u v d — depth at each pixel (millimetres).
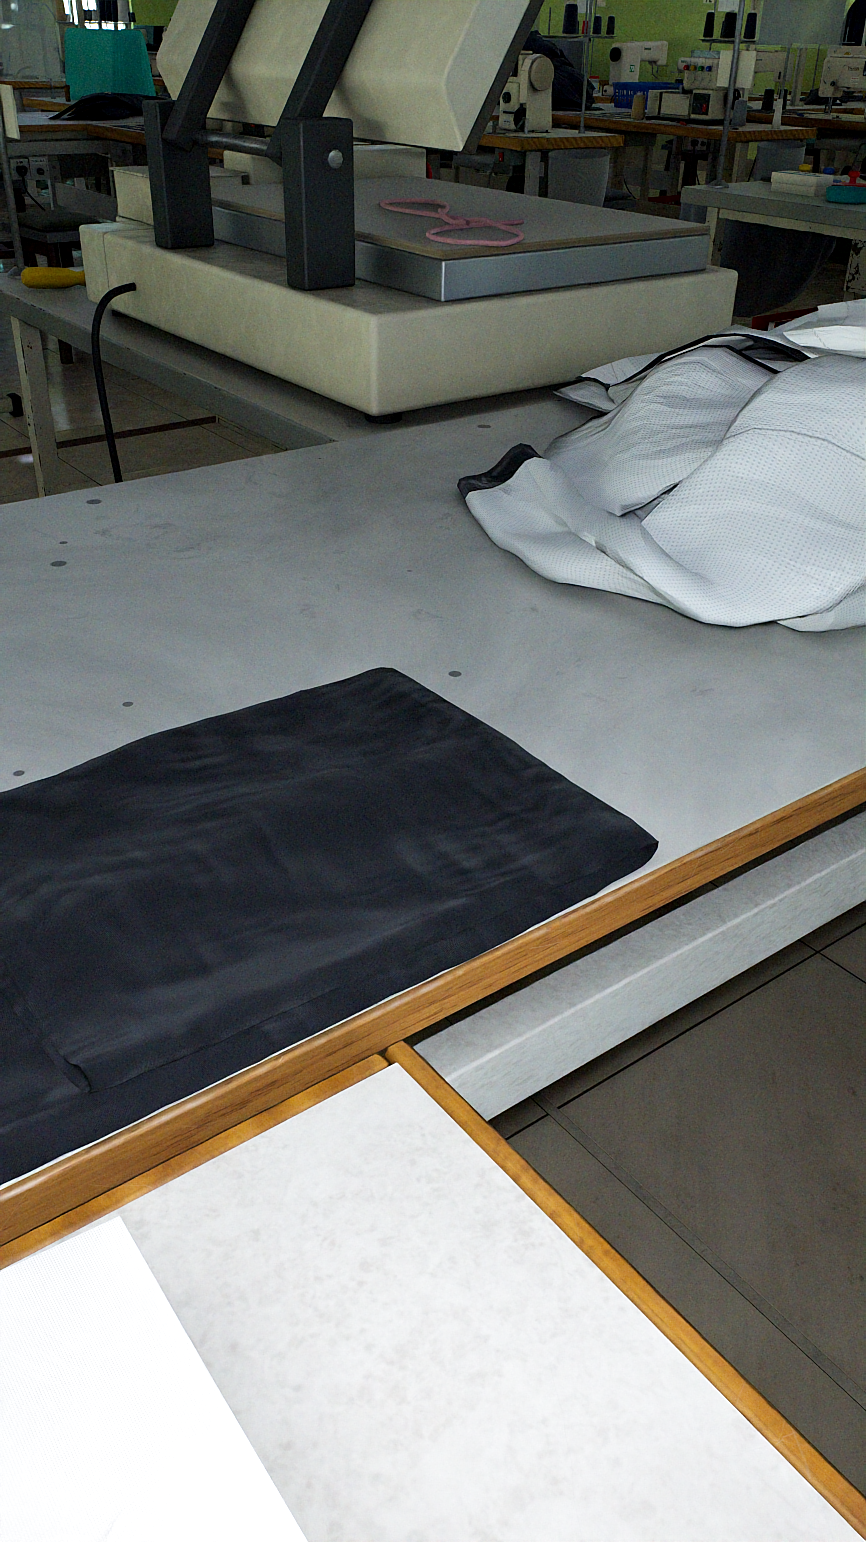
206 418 3920
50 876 548
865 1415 1126
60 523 965
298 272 1270
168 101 1413
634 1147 1391
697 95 5482
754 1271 1255
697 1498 333
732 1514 329
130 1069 441
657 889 586
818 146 6403
